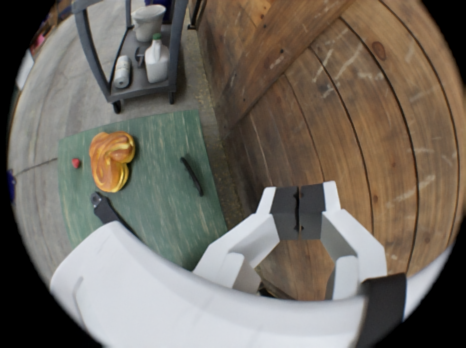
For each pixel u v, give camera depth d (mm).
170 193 323
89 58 295
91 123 656
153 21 637
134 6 1026
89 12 645
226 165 982
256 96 566
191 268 283
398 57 118
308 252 444
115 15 876
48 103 410
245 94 634
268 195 58
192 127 390
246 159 779
